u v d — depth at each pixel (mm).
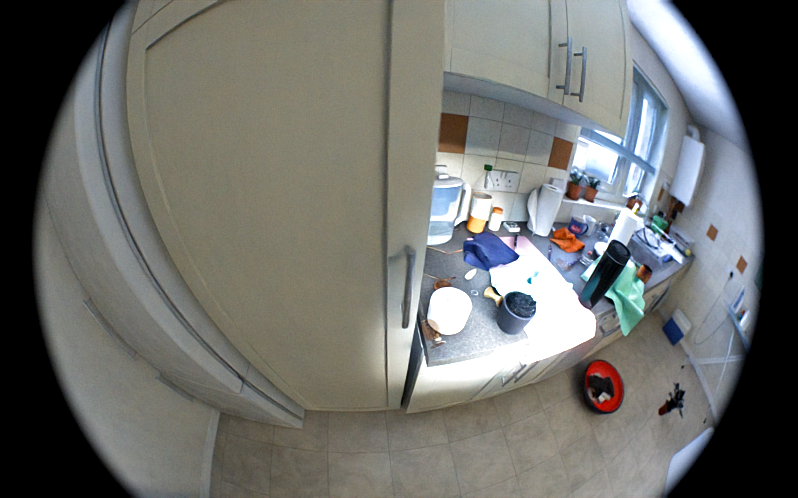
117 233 148
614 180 1026
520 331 449
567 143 752
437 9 136
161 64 95
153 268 240
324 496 536
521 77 352
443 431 888
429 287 596
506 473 623
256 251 296
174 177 200
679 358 699
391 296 372
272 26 128
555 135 730
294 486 547
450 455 766
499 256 720
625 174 981
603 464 421
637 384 779
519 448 734
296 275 332
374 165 248
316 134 216
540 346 435
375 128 222
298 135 213
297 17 129
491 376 693
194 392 533
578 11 198
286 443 751
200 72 132
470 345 441
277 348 466
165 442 282
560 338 444
